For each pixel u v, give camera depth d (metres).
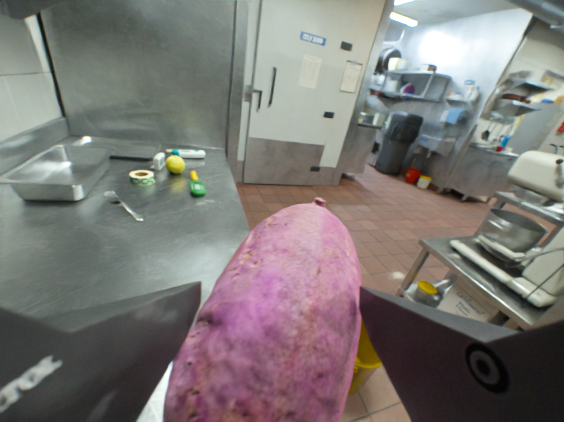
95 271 0.470
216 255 0.573
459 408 0.051
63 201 0.649
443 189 4.361
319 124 2.992
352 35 2.585
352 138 3.334
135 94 1.099
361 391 1.178
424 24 4.562
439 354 0.057
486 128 3.900
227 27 1.077
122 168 0.891
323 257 0.102
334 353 0.081
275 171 3.137
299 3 2.296
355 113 3.153
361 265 2.061
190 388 0.073
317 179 3.506
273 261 0.097
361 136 3.622
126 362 0.059
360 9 2.553
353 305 0.099
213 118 1.252
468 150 3.974
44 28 0.948
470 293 1.292
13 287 0.411
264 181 3.163
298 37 2.438
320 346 0.078
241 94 1.234
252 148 2.884
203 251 0.577
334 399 0.077
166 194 0.783
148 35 1.009
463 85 3.901
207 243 0.606
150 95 1.118
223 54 1.124
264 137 2.861
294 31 2.401
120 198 0.713
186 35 1.047
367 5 2.554
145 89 1.100
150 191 0.781
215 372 0.072
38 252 0.485
